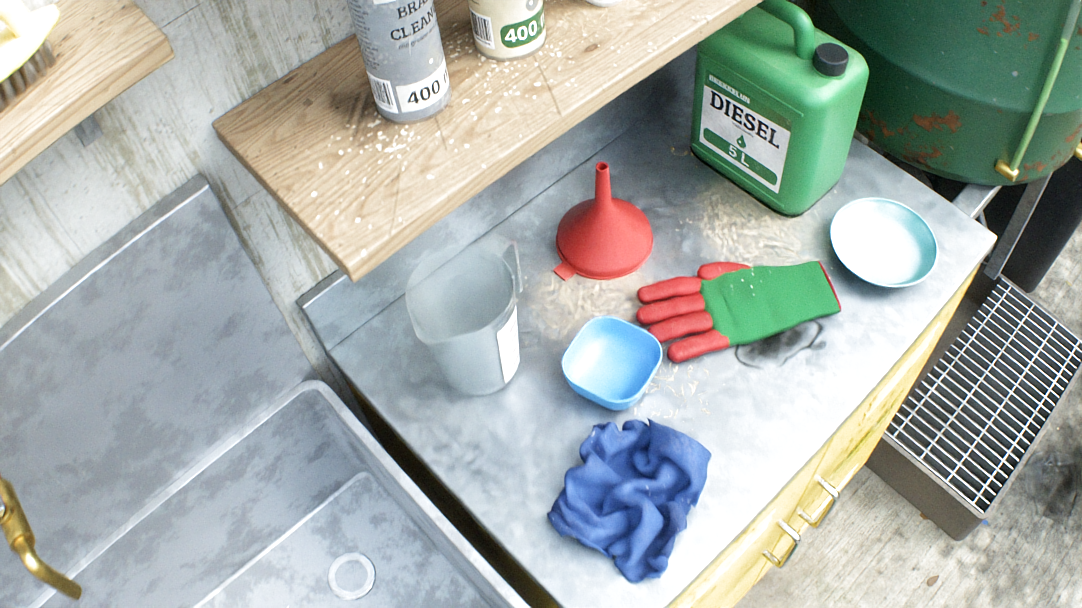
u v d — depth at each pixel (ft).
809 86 3.049
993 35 3.159
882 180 3.696
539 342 3.311
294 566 3.691
